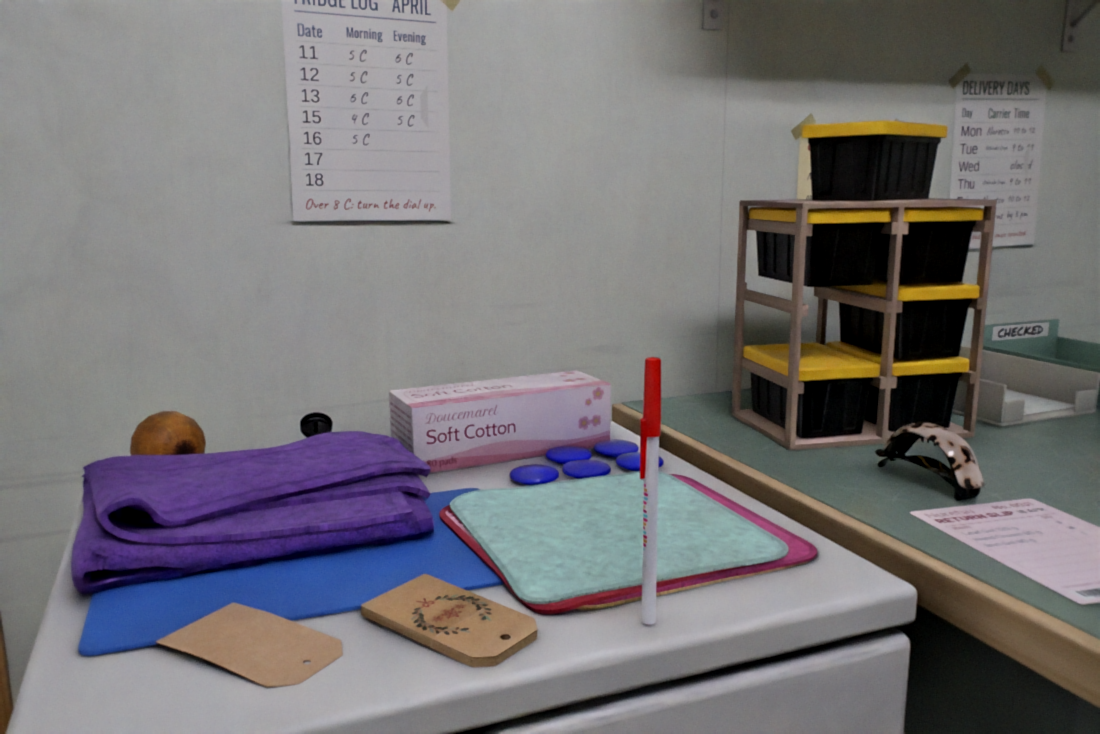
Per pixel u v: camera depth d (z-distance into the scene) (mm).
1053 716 528
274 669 434
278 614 487
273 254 813
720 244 991
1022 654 496
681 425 871
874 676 520
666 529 586
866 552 606
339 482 616
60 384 767
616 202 933
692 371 1008
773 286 1028
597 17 888
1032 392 970
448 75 843
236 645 453
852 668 512
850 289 856
